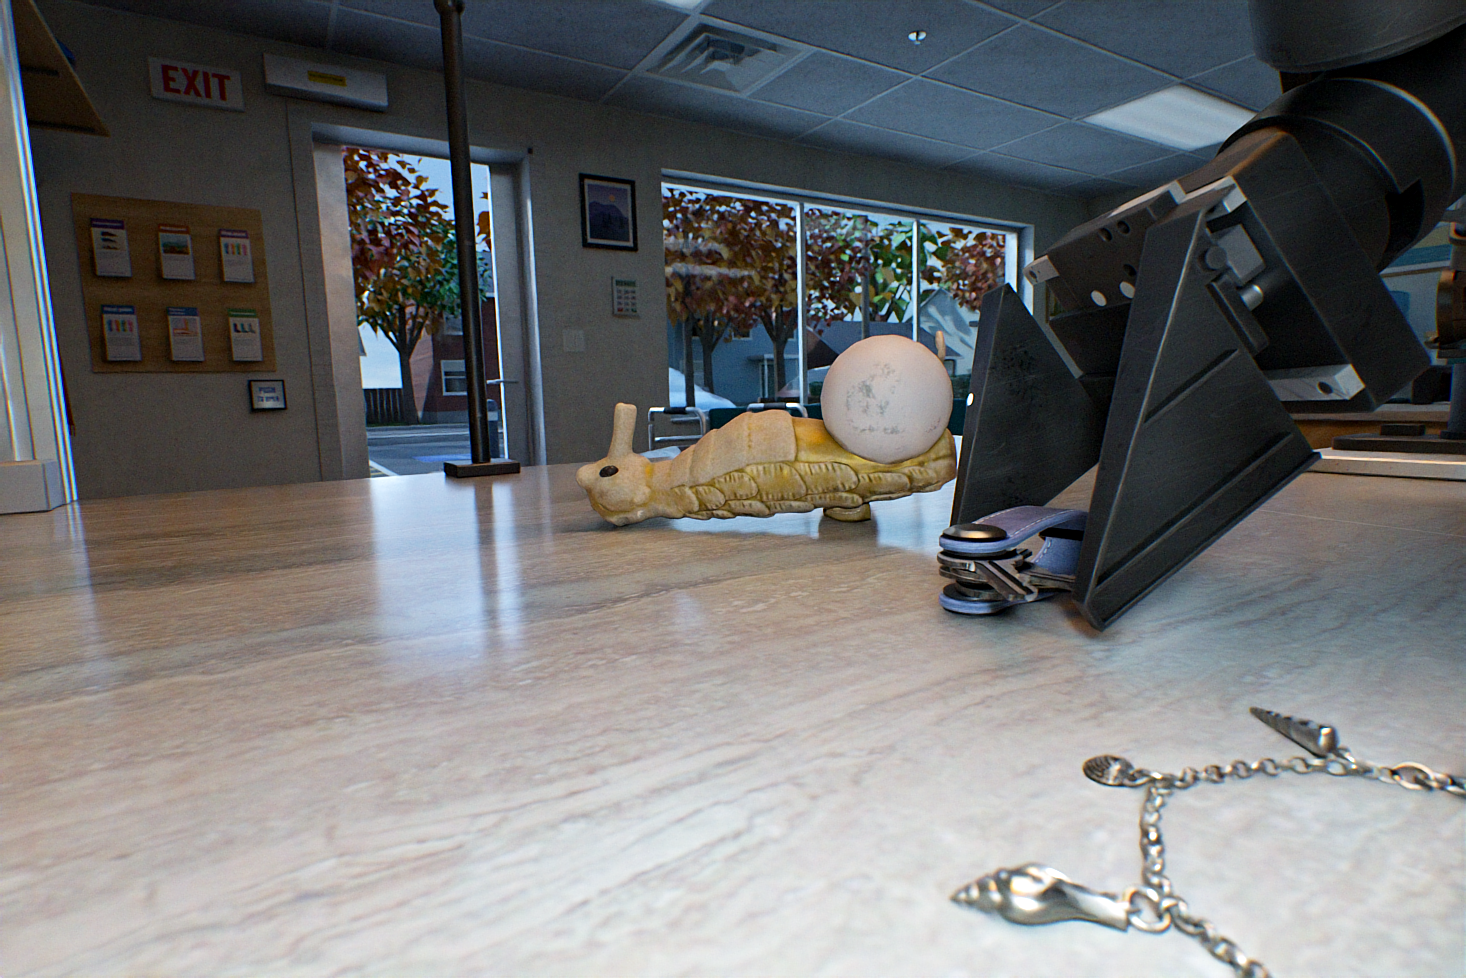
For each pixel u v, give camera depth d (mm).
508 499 532
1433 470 501
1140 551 186
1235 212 183
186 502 566
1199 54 3443
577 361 3903
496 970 91
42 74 2142
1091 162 5064
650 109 3920
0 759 151
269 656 209
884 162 4899
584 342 3914
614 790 132
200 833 122
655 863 111
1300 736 139
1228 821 118
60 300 2808
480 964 92
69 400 2605
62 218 2791
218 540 397
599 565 312
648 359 4118
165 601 273
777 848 114
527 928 98
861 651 200
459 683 185
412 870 111
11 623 249
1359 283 182
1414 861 107
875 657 195
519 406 3981
